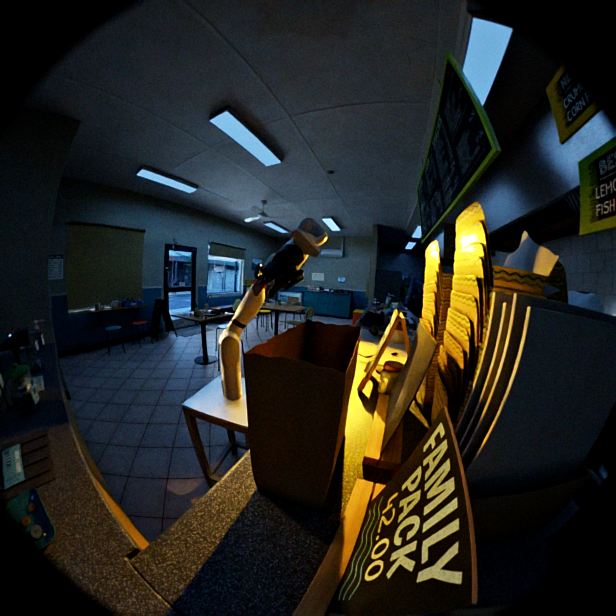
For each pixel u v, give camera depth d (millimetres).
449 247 3748
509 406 128
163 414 1439
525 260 247
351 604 56
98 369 1815
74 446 205
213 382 994
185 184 2731
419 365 371
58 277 1623
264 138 1851
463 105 525
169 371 2265
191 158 2065
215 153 2062
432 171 1473
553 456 94
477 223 246
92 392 1347
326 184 3132
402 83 840
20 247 531
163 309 3602
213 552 141
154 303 3545
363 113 1333
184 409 751
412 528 96
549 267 173
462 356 302
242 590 90
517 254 288
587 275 689
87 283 2160
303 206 4334
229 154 2137
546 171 570
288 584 110
